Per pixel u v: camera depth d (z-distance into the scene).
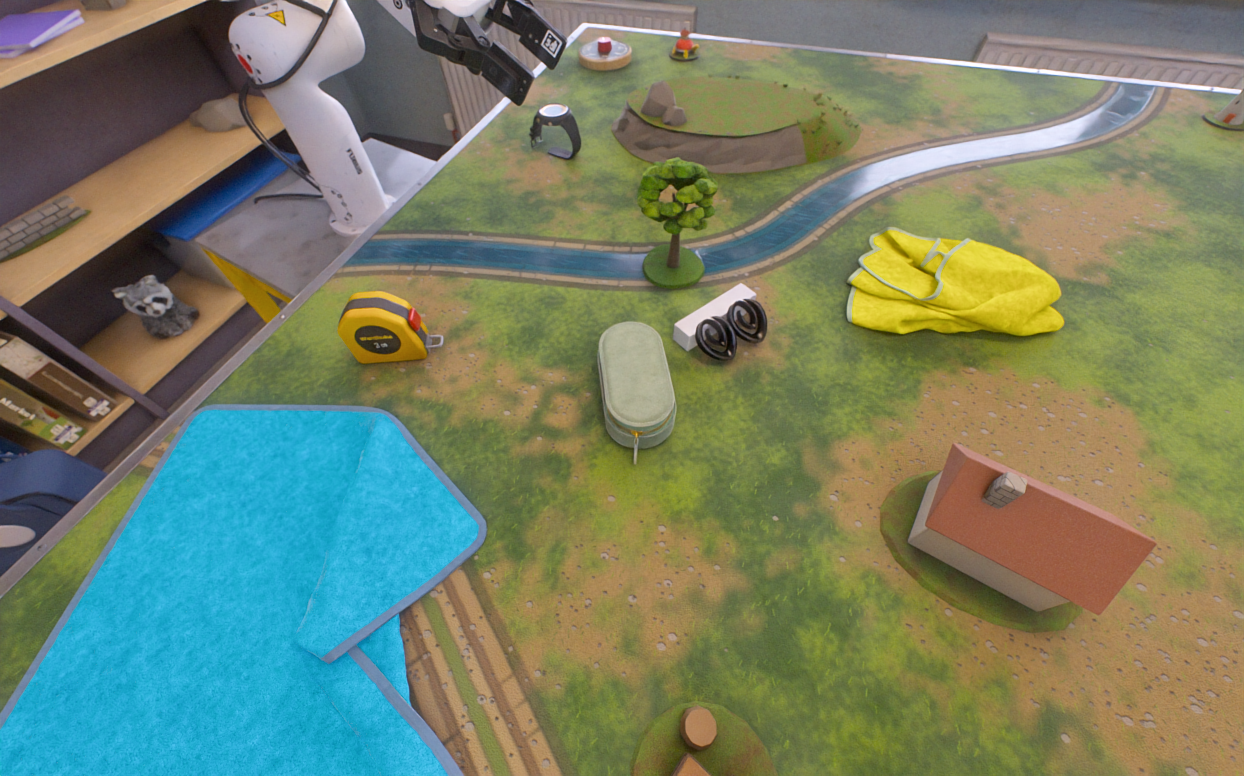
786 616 0.351
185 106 1.690
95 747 0.316
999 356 0.483
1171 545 0.372
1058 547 0.305
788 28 1.532
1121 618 0.344
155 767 0.309
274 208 0.930
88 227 1.347
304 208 0.927
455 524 0.396
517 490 0.415
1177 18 1.241
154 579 0.378
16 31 1.169
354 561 0.371
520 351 0.505
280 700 0.328
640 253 0.590
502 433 0.448
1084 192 0.634
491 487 0.417
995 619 0.343
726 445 0.434
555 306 0.542
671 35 0.977
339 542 0.379
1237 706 0.313
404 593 0.360
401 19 0.397
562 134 0.762
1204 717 0.310
